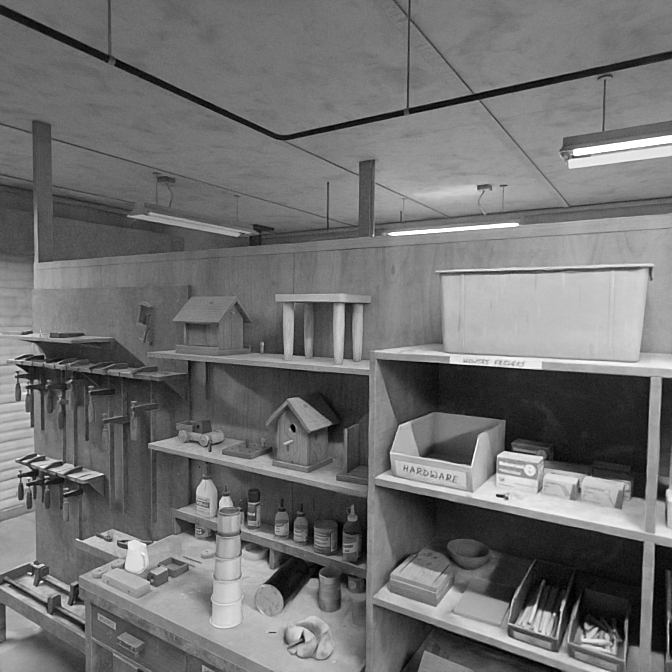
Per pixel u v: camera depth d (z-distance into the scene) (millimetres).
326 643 1428
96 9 1833
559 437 1479
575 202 4912
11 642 2852
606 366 1022
